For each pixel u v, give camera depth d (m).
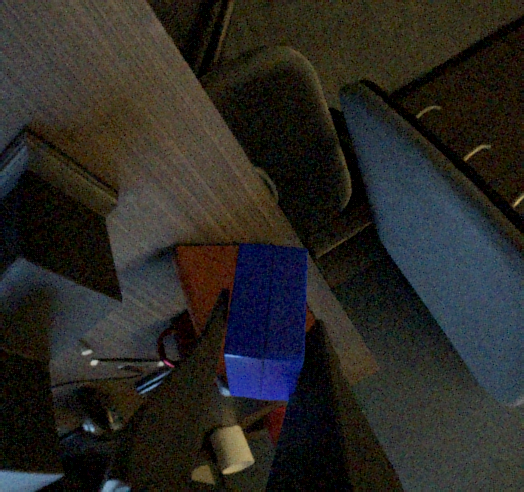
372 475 0.114
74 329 0.295
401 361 1.299
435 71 1.406
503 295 0.384
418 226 0.559
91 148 0.330
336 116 0.839
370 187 0.731
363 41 1.213
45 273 0.247
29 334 0.279
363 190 1.520
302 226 0.943
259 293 0.154
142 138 0.343
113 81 0.300
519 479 0.949
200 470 1.269
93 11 0.259
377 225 0.840
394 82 1.371
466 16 1.284
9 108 0.278
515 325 0.395
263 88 0.668
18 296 0.250
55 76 0.278
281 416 0.911
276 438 0.885
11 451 0.225
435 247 0.532
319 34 1.144
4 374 0.264
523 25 1.321
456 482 1.020
